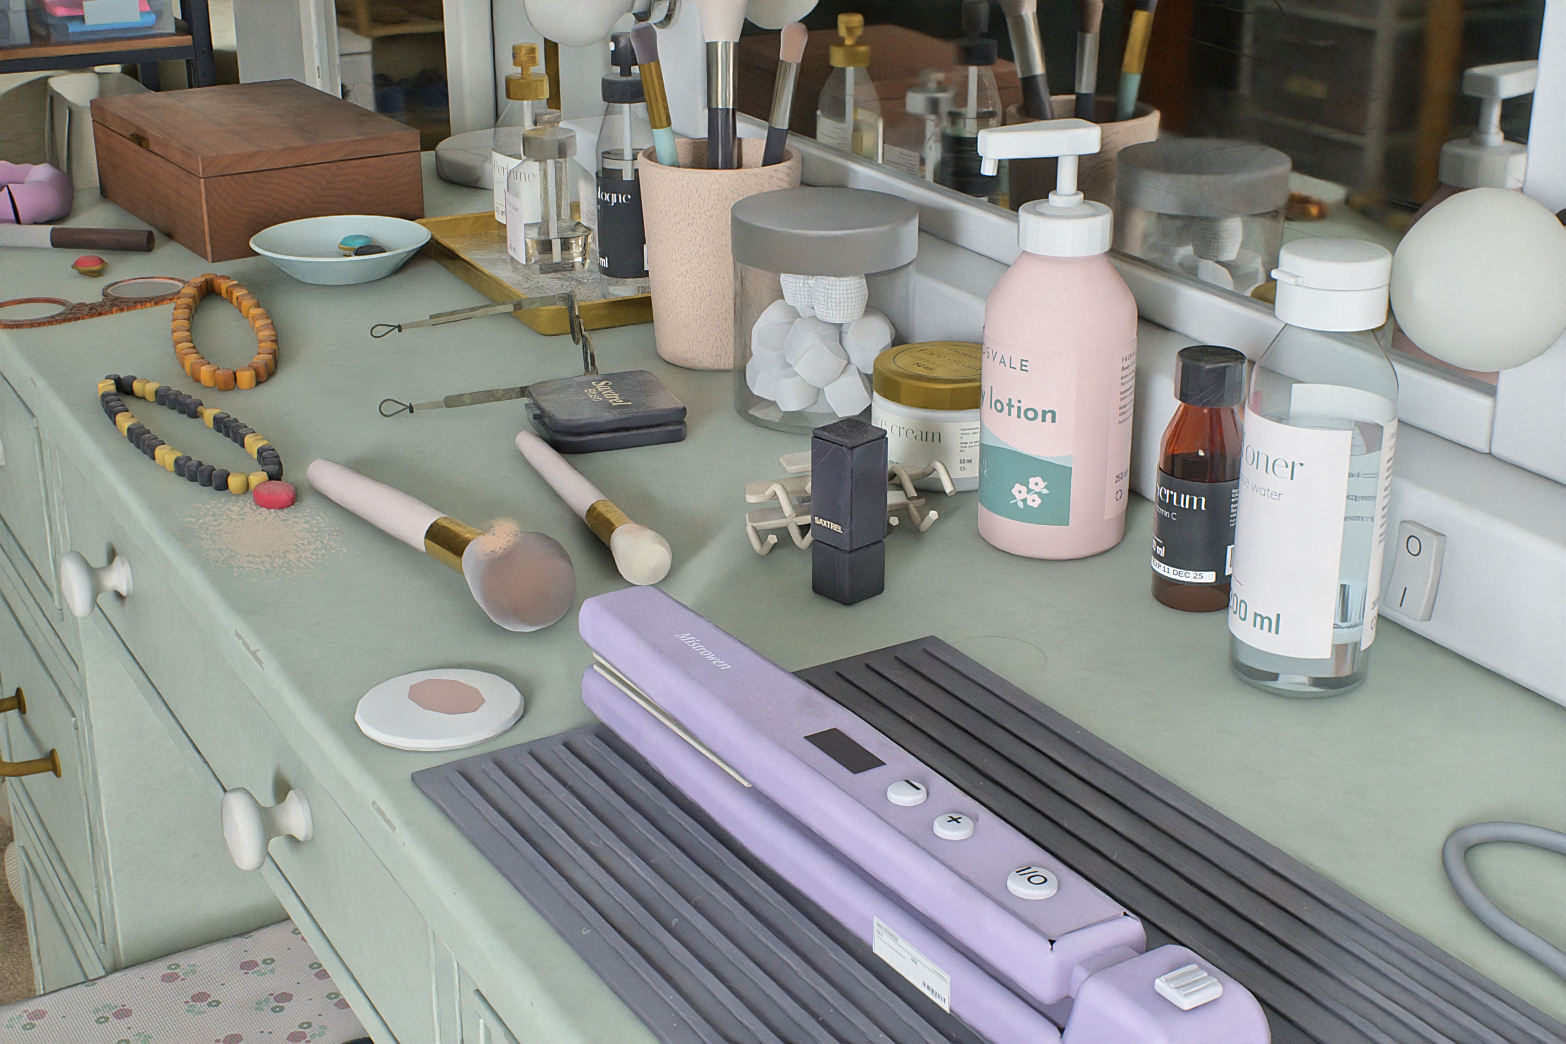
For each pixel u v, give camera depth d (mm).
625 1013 580
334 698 753
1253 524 739
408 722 726
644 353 1116
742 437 998
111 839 1224
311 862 829
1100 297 831
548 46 1476
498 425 1014
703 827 665
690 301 1072
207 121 1344
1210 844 655
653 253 1079
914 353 951
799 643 793
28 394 1093
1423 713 741
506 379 1077
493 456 975
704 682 661
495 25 1781
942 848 572
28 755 1424
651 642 687
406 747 716
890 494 903
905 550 874
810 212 991
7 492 1304
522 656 783
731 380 1075
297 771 823
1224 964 593
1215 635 799
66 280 1243
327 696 754
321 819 805
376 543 882
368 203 1318
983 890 553
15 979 1956
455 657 783
